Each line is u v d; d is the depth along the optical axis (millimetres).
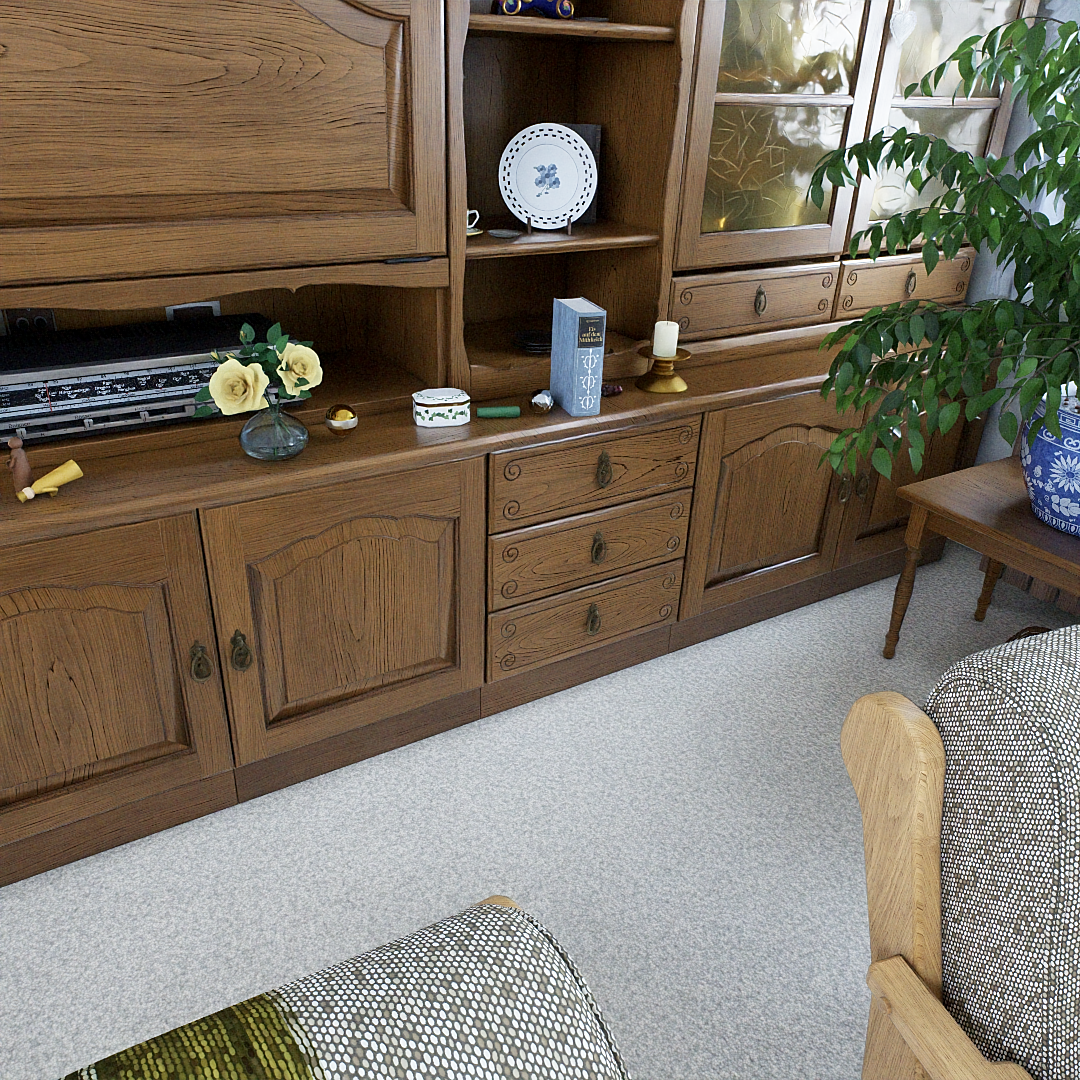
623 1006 1467
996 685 827
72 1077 477
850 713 977
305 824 1794
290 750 1850
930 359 1825
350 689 1838
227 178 1481
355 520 1688
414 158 1626
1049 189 2063
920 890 912
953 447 2613
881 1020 991
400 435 1720
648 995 1485
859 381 1944
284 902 1627
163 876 1671
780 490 2286
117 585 1502
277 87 1466
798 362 2254
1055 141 1783
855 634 2477
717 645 2407
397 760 1968
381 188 1618
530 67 2074
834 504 2425
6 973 1488
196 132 1432
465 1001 508
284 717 1784
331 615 1735
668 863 1735
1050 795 786
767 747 2045
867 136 2177
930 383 1770
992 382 2580
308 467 1570
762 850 1772
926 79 1980
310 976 547
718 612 2402
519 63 2057
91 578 1466
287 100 1481
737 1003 1478
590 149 2036
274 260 1571
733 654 2371
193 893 1639
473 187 2118
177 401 1605
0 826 1557
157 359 1559
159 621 1565
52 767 1564
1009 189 1787
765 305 2203
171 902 1620
